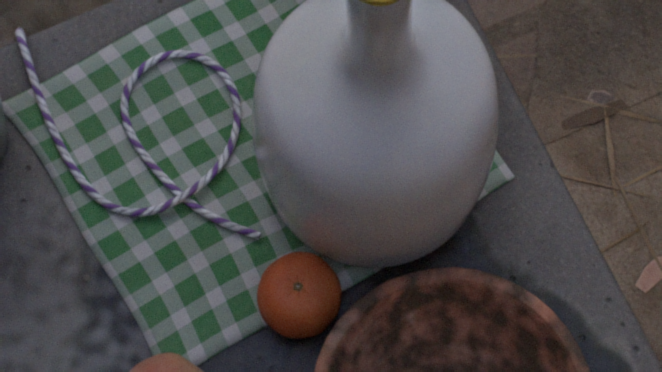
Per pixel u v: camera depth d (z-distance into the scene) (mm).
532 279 1219
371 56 1019
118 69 1264
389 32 991
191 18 1276
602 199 2078
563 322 1210
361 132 1064
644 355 1203
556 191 1237
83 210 1233
